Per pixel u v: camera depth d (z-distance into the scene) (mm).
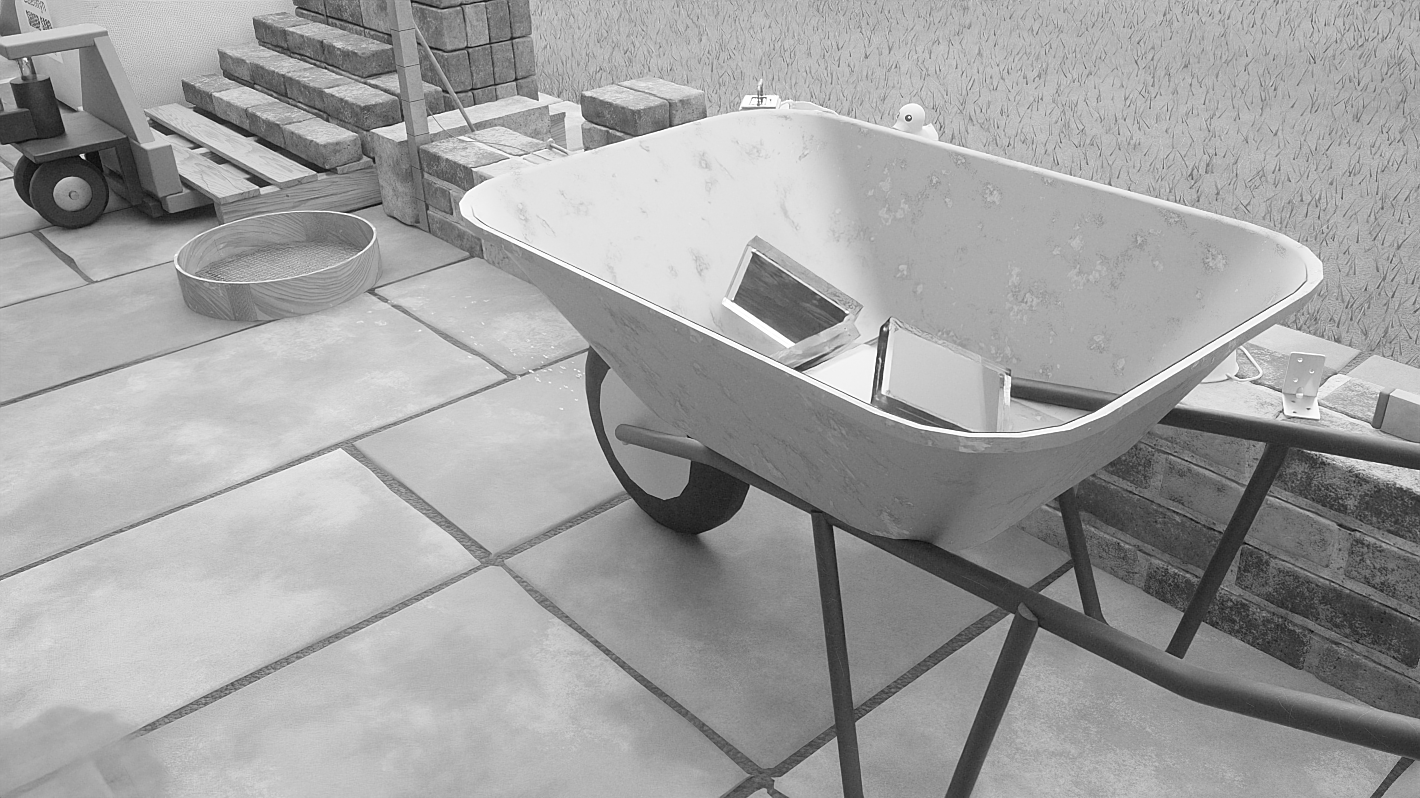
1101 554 1728
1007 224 1528
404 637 1657
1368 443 1225
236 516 1928
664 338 1242
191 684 1588
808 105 2901
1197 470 1562
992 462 1012
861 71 4273
